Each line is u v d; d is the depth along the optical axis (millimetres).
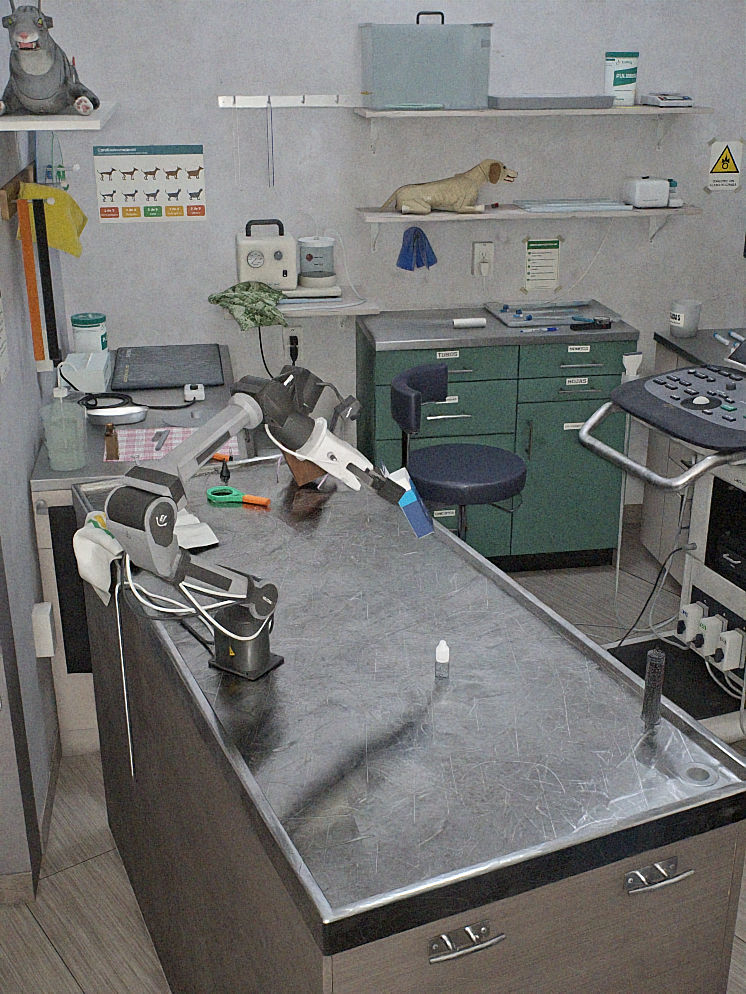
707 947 1615
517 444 3983
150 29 3738
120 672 2335
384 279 4156
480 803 1509
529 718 1696
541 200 4108
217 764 1646
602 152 4122
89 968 2429
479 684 1786
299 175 3978
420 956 1386
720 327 4437
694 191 4228
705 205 4254
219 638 1830
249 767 1584
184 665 1811
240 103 3860
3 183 2797
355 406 1796
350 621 1978
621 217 4218
